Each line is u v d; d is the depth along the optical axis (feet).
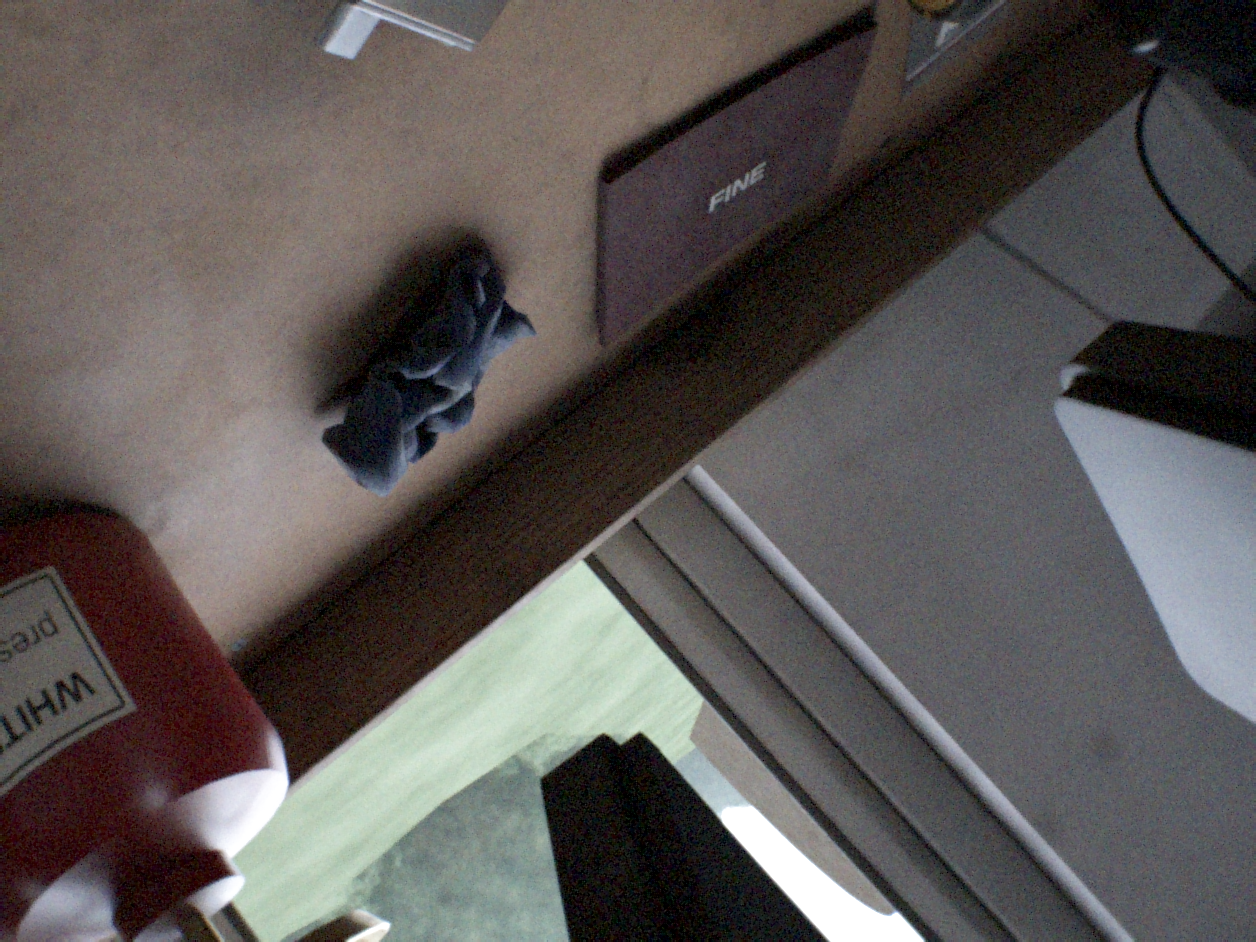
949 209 1.867
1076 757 1.831
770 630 2.083
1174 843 1.763
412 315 1.182
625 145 1.215
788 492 2.025
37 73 0.593
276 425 1.150
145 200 0.758
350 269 1.031
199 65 0.695
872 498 2.017
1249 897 1.714
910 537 1.988
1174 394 0.181
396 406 1.113
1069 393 0.213
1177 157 2.297
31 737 0.800
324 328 1.076
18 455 0.858
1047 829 1.788
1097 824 1.786
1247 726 1.832
